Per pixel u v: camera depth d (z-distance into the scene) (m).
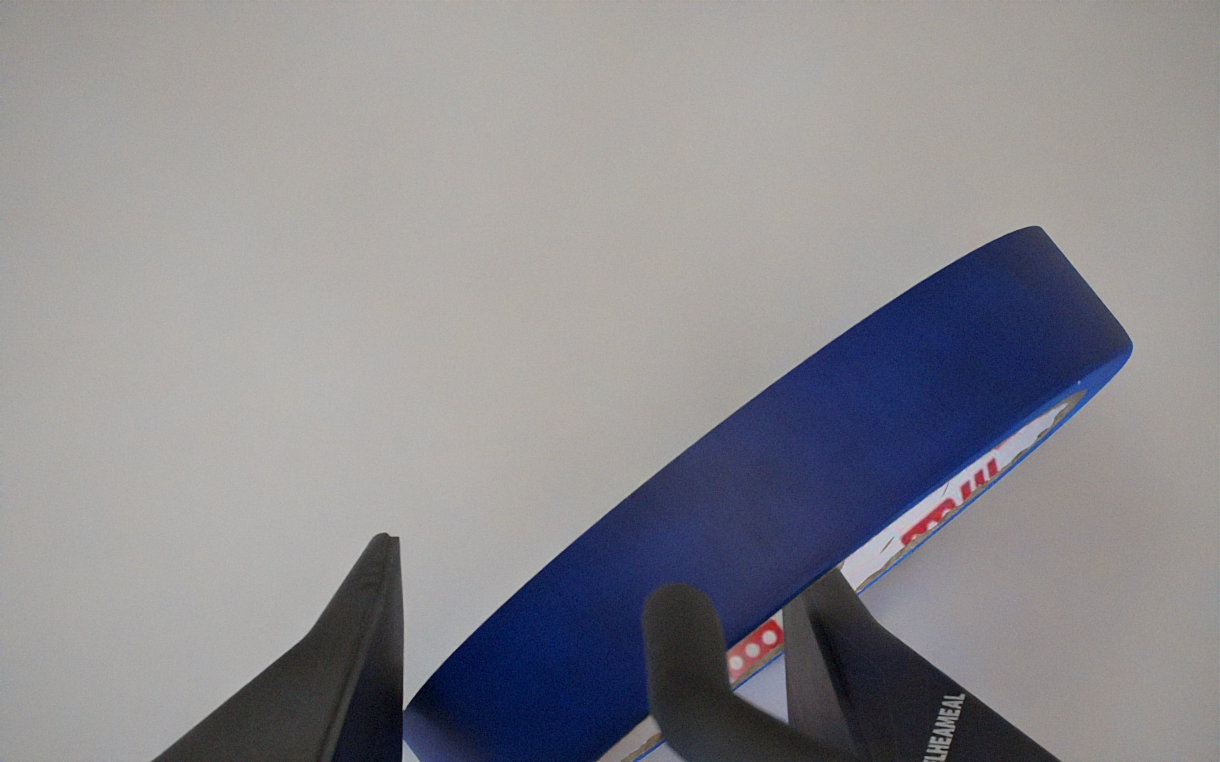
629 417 0.346
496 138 0.355
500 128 0.356
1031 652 0.339
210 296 0.350
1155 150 0.356
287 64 0.358
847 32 0.359
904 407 0.248
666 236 0.352
